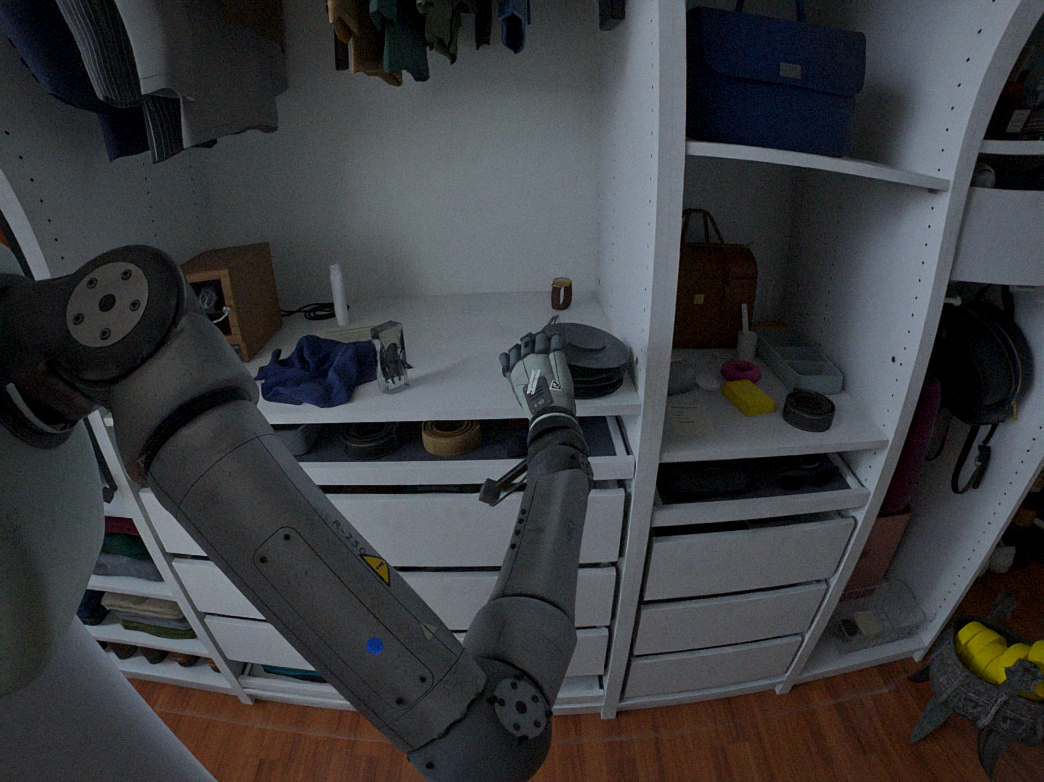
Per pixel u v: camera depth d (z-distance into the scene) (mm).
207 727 1189
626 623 1082
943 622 1204
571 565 454
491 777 266
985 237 705
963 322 986
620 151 897
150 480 276
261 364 999
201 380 284
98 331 269
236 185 1162
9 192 624
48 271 684
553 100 1108
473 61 1059
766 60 619
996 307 992
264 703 1285
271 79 953
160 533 960
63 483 310
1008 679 895
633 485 916
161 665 1265
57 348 263
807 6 958
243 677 1227
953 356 1030
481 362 977
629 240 878
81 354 264
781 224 1245
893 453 897
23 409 266
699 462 1006
